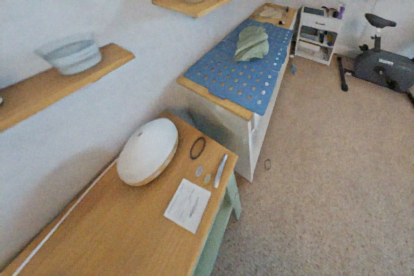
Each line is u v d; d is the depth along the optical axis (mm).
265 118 1033
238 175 813
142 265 267
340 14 1394
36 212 300
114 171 373
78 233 292
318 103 1243
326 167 871
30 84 248
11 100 223
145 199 336
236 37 856
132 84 432
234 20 965
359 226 688
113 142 413
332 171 857
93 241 285
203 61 659
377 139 1027
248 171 724
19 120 209
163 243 288
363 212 727
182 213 322
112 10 356
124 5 377
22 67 254
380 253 629
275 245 628
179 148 424
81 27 312
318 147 959
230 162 405
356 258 614
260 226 668
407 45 1536
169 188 354
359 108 1229
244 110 476
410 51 1550
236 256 599
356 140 1012
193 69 612
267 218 690
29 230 296
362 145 987
